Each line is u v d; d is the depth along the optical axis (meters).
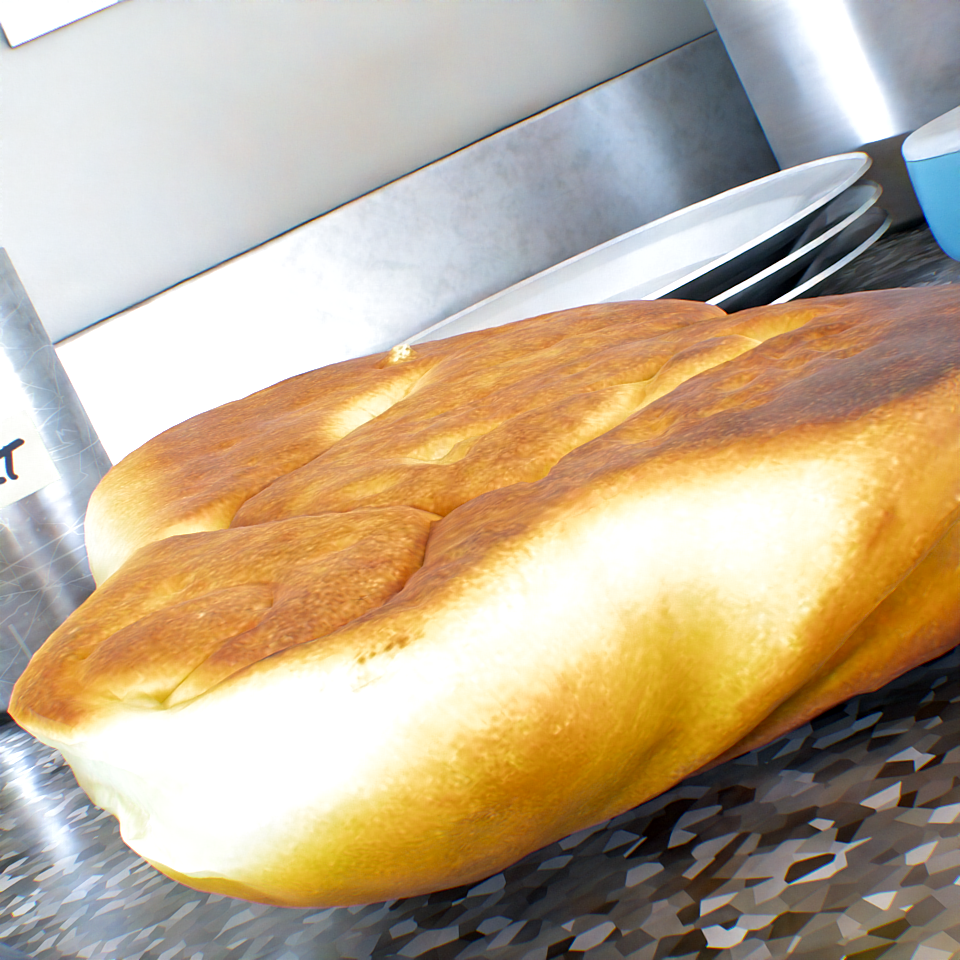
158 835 0.220
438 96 0.669
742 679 0.223
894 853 0.203
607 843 0.242
